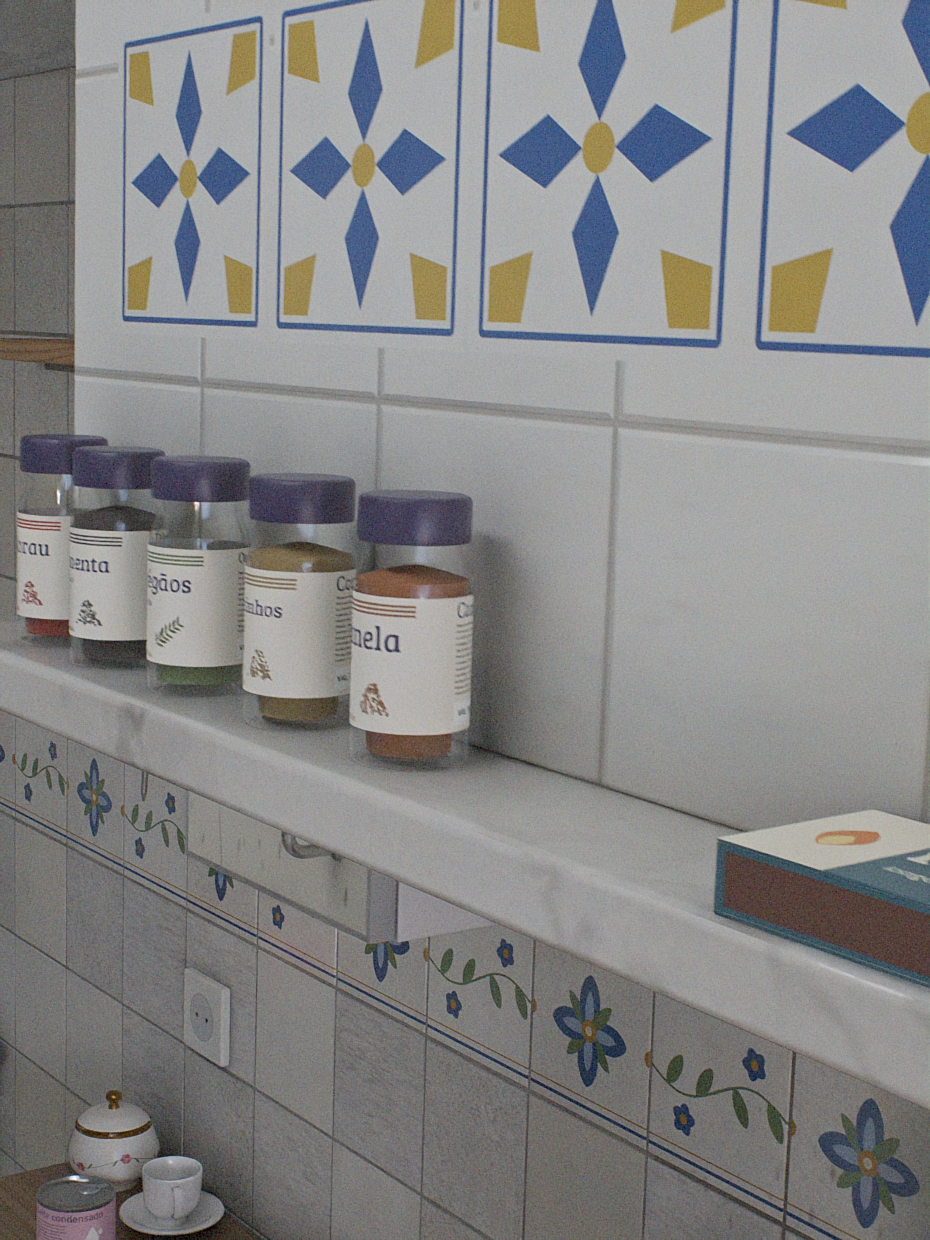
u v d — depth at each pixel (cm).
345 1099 193.0
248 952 206.7
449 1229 180.0
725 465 66.5
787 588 64.5
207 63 92.5
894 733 61.2
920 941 51.8
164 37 95.6
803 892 54.9
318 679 80.5
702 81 66.2
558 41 72.0
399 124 80.4
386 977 185.9
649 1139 156.8
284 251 88.0
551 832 66.2
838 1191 140.6
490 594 77.4
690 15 66.5
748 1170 147.9
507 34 74.4
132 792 226.0
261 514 80.1
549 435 73.9
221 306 92.8
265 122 88.6
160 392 98.2
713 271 66.3
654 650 69.9
